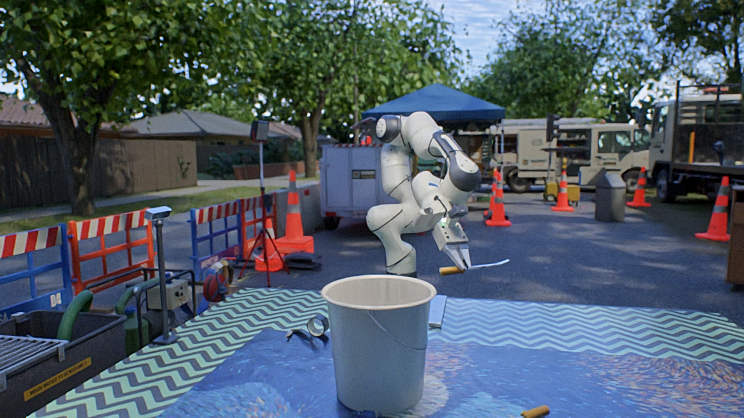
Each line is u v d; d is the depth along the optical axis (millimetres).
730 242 4417
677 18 18837
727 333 1576
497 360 1391
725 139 10350
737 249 4392
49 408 1158
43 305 3651
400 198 1816
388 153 1826
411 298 1276
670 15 17627
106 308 4060
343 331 1103
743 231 4353
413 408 1138
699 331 1595
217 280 3816
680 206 10927
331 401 1174
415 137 1656
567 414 1105
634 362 1369
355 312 1073
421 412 1120
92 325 2642
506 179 14866
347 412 1121
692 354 1419
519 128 14347
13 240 3404
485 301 1936
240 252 5661
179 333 1630
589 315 1760
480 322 1701
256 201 6054
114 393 1227
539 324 1675
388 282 1308
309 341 1546
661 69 21489
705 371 1309
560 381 1262
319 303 1934
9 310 3383
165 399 1194
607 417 1091
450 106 10399
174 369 1359
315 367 1360
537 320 1715
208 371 1344
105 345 2448
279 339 1565
